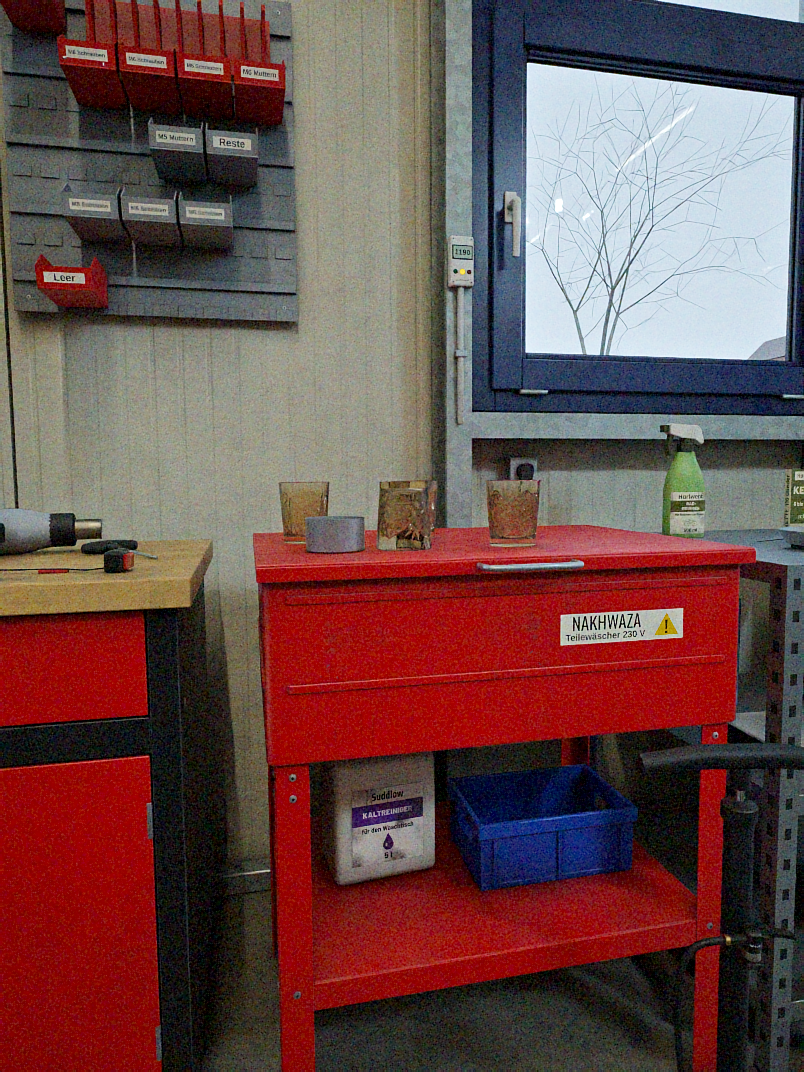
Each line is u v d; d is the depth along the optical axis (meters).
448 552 1.020
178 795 0.950
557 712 1.020
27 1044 0.931
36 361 1.530
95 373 1.559
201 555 1.175
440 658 0.974
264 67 1.396
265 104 1.476
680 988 0.844
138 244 1.524
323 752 0.948
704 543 1.121
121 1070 0.961
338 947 1.060
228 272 1.572
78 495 1.570
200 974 1.143
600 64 1.639
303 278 1.641
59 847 0.921
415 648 0.965
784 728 1.085
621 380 1.694
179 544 1.375
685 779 1.974
